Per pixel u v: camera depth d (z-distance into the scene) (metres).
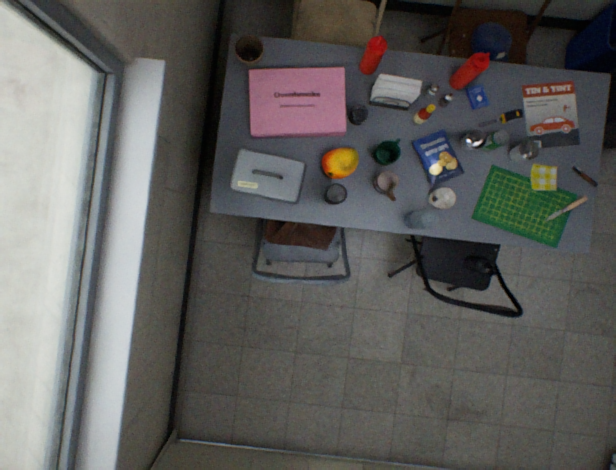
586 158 1.633
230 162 1.633
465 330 2.373
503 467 2.373
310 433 2.373
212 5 2.136
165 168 1.725
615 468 2.298
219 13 2.279
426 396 2.373
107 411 1.293
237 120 1.633
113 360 1.293
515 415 2.373
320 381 2.373
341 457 2.370
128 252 1.293
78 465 1.293
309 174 1.633
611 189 2.373
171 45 1.613
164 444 2.253
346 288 2.373
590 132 1.633
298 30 1.918
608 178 2.373
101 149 1.243
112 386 1.293
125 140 1.293
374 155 1.580
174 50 1.654
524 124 1.633
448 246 1.918
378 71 1.633
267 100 1.558
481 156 1.633
